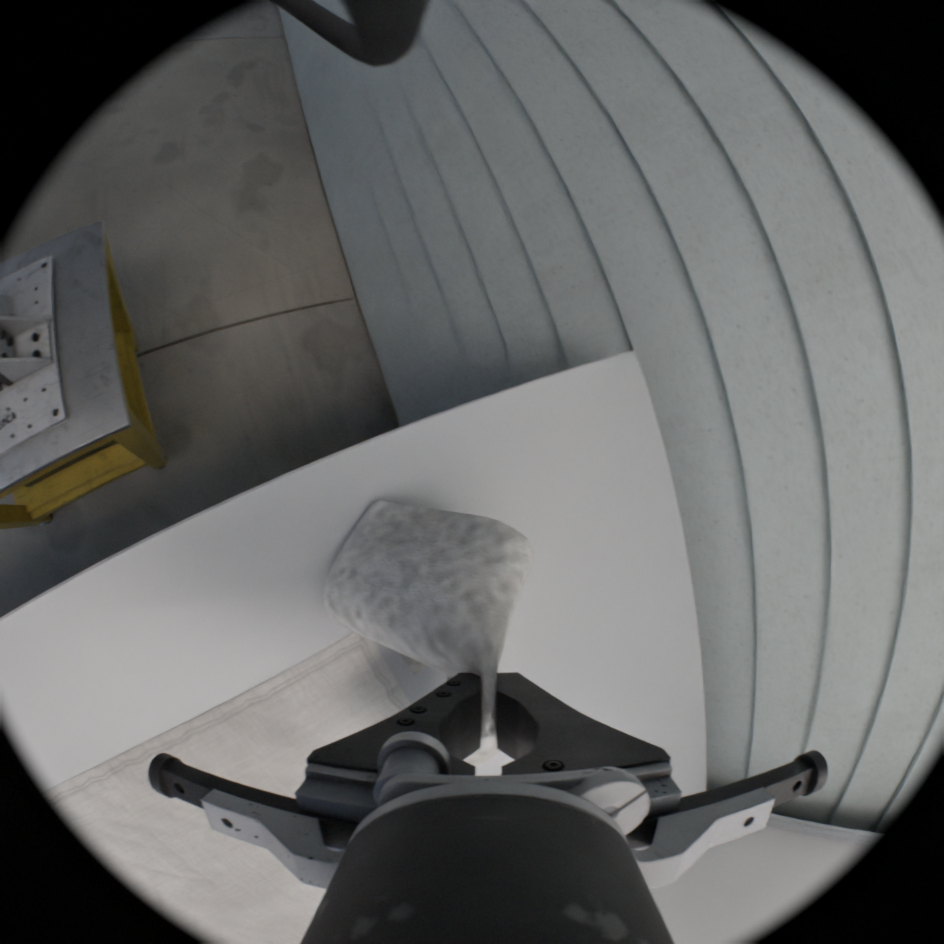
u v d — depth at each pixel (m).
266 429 0.886
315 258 0.961
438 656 0.163
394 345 0.968
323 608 0.217
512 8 0.341
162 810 0.134
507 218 0.580
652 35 0.254
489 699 0.143
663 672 0.434
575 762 0.083
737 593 0.516
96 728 0.124
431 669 0.254
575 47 0.331
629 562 0.390
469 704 0.131
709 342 0.437
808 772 0.062
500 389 0.748
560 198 0.496
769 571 0.460
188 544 0.175
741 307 0.382
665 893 0.414
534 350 0.652
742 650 0.532
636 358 0.425
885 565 0.322
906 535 0.295
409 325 0.888
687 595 0.471
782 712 0.485
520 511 0.308
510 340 0.676
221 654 0.179
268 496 0.203
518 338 0.664
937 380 0.219
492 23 0.377
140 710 0.144
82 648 0.129
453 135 0.566
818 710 0.424
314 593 0.215
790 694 0.469
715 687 0.587
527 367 0.674
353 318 1.028
